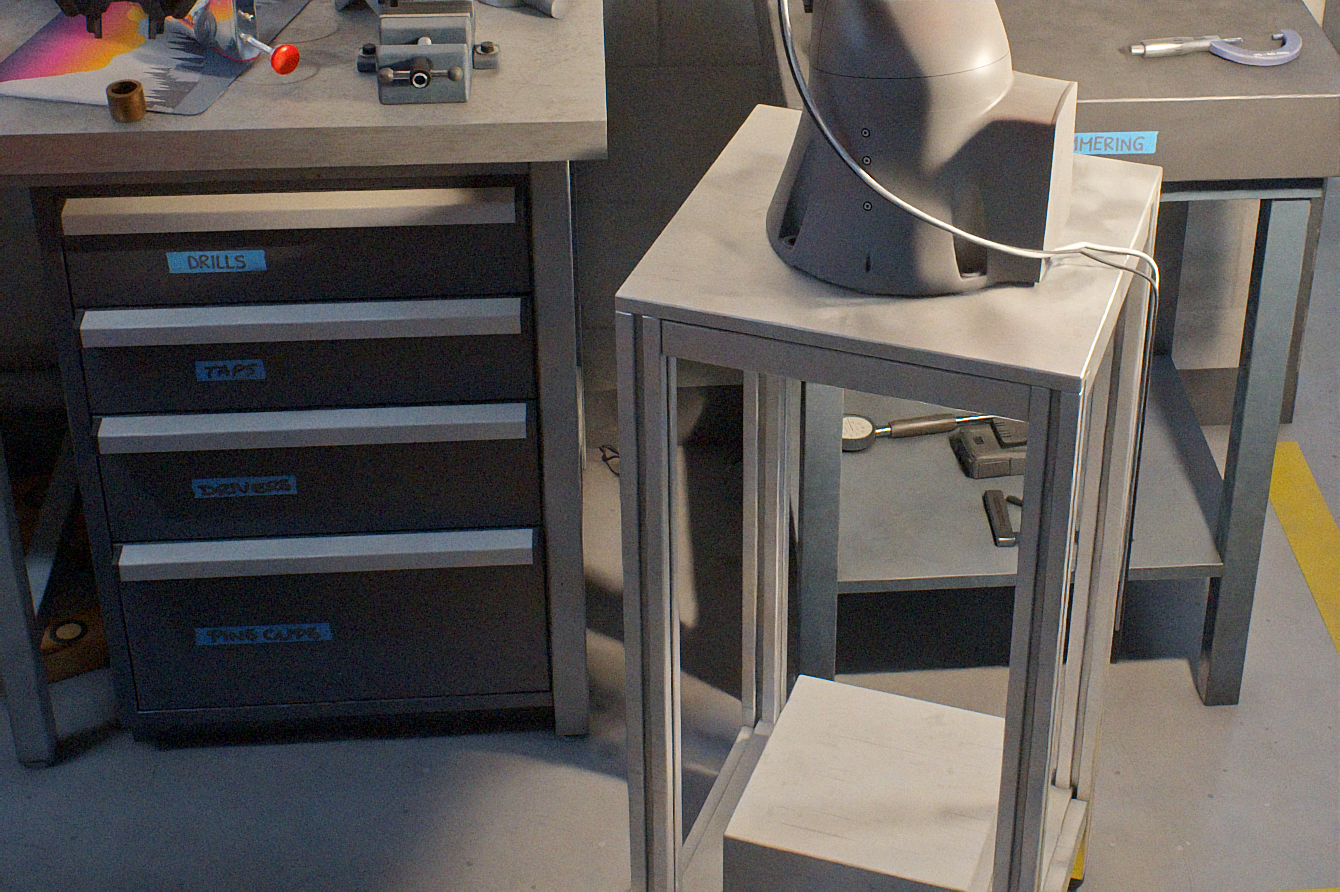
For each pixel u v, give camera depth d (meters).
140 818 2.651
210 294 2.433
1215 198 2.487
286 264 2.424
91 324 2.406
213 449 2.489
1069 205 2.065
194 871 2.582
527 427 2.514
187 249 2.403
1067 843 2.461
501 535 2.614
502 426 2.512
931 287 1.951
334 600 2.648
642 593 2.107
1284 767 2.771
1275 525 3.189
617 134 3.061
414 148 2.305
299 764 2.734
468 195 2.387
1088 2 2.590
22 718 2.675
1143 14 2.565
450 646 2.698
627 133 3.061
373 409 2.522
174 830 2.636
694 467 3.273
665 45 3.003
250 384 2.493
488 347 2.500
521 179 2.402
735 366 1.948
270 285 2.434
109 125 2.274
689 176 3.103
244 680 2.692
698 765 2.749
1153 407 3.038
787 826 2.317
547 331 2.485
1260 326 2.586
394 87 2.316
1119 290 2.000
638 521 2.062
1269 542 3.155
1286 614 3.022
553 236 2.428
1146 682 2.898
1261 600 3.046
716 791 2.516
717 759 2.759
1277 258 2.543
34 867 2.581
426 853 2.615
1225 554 2.745
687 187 3.111
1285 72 2.445
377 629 2.675
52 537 2.793
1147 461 2.932
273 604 2.642
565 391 2.526
